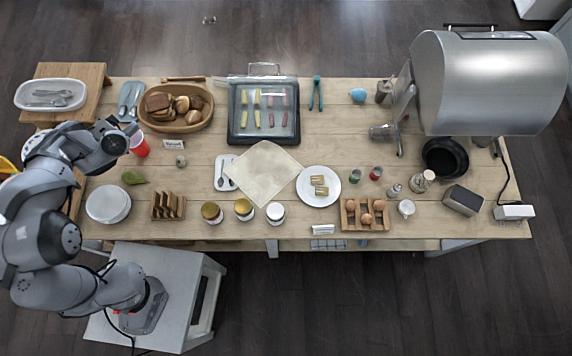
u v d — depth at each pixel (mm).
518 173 2202
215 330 1821
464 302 1890
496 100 1034
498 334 1829
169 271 1286
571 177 2196
